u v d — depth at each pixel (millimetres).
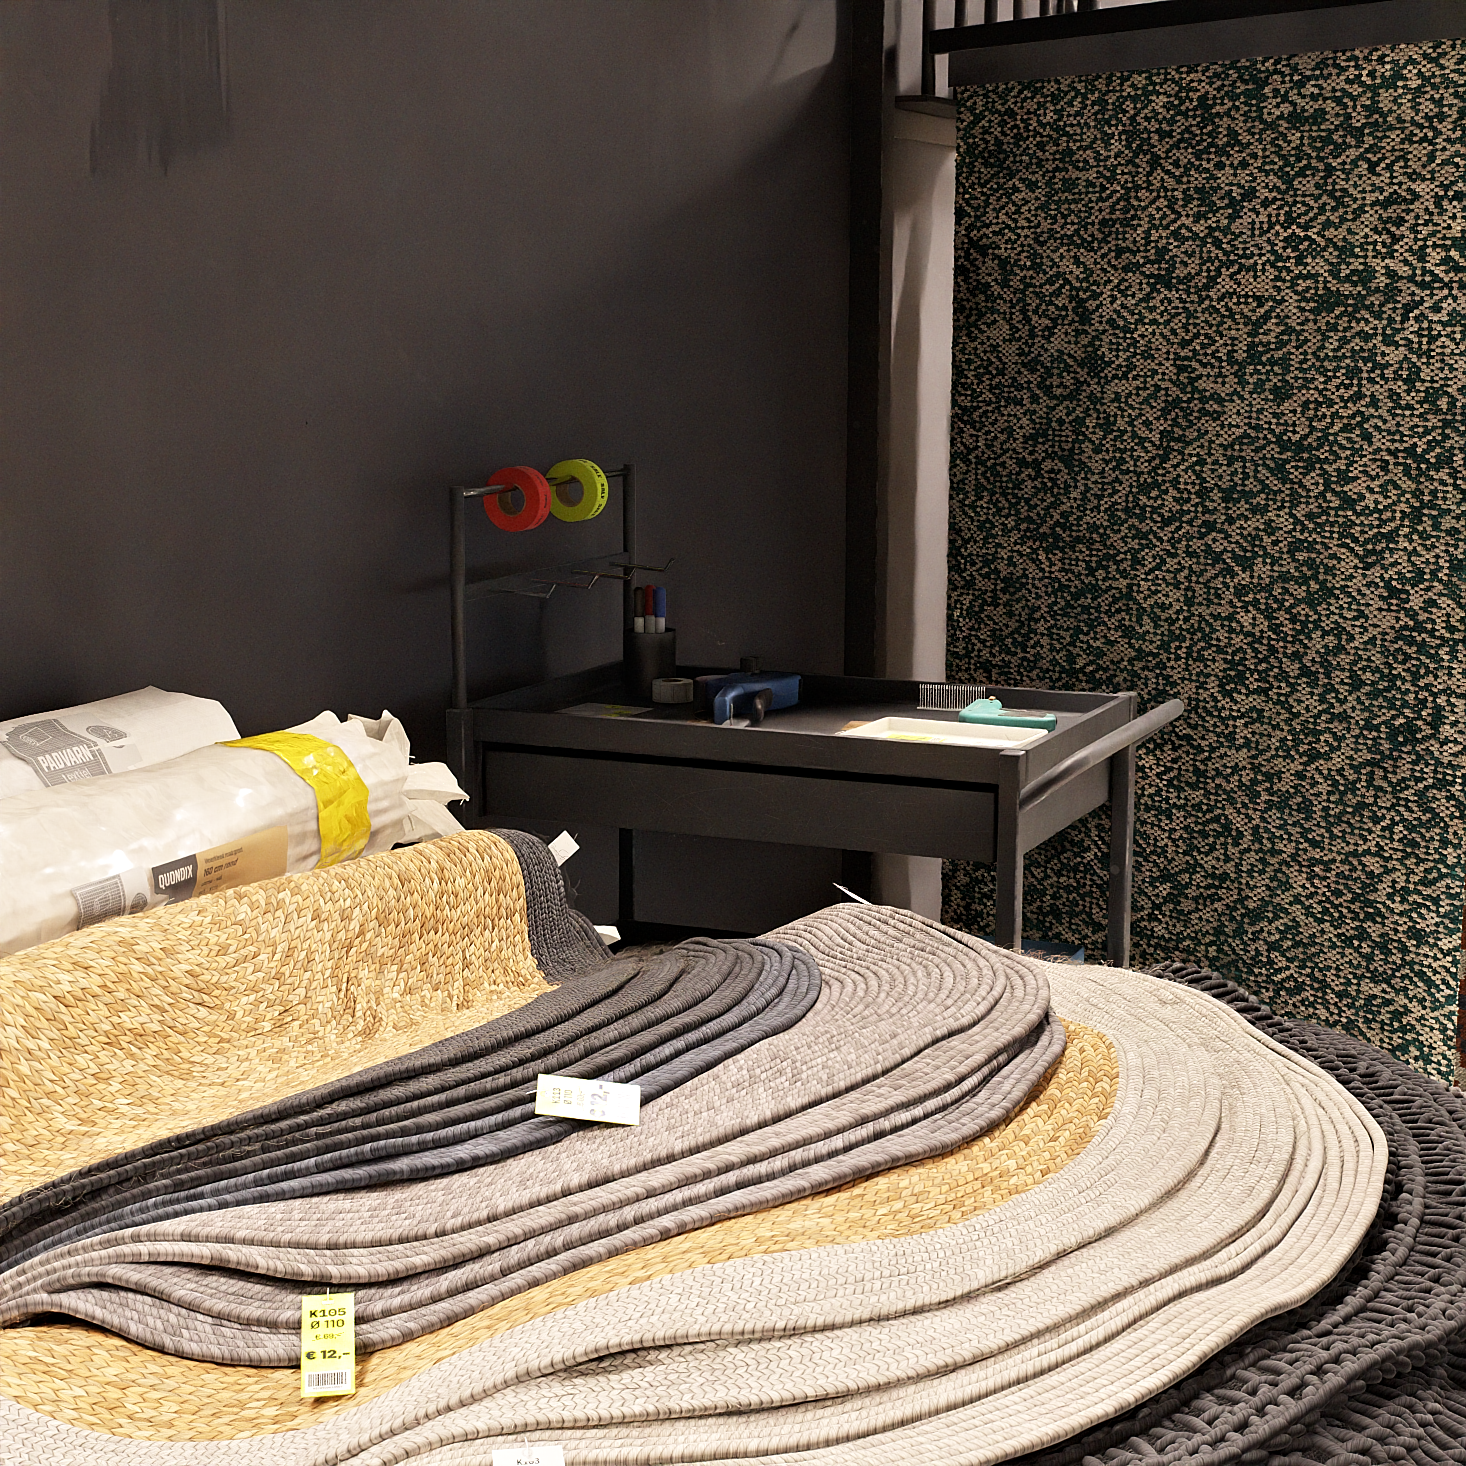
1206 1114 1832
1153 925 4275
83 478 2680
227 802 2287
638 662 3488
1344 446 3835
